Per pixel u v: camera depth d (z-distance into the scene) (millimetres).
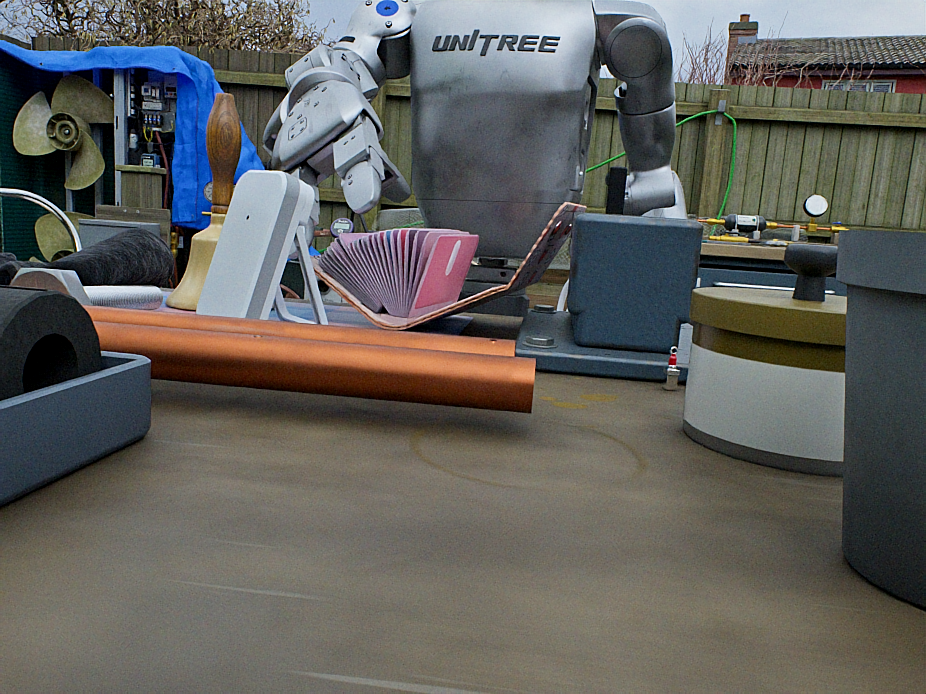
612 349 437
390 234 523
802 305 267
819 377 260
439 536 194
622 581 176
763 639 155
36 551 171
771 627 160
